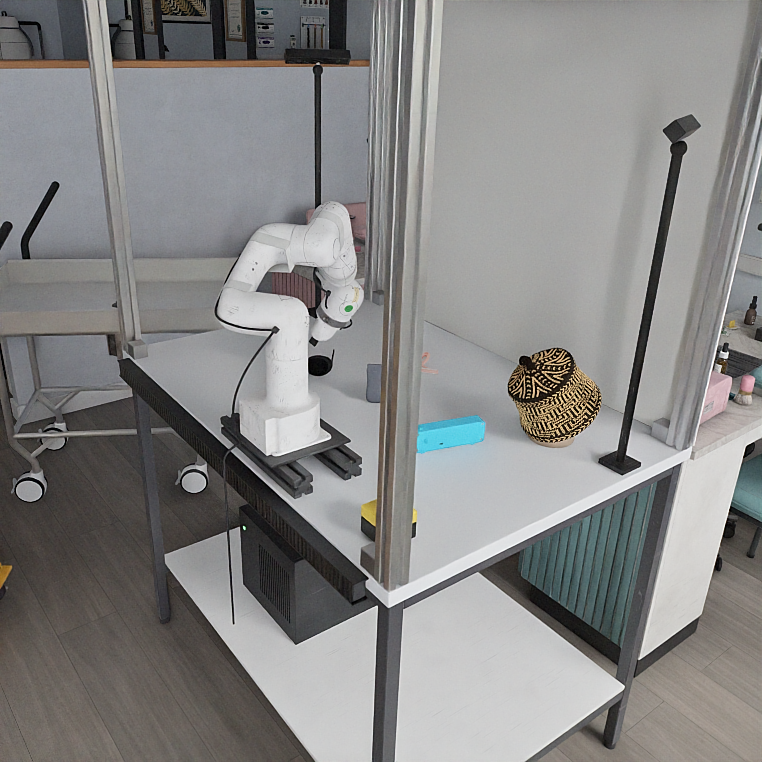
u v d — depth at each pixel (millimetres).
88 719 2019
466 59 1892
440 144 2035
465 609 2116
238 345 2041
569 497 1434
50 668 2171
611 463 1528
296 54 1954
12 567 2556
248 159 3674
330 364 1873
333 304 1743
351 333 2147
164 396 1762
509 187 1874
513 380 1577
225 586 2169
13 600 2414
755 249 2777
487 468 1518
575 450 1594
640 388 1700
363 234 3456
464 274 2076
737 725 2072
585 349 1800
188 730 1998
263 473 1474
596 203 1682
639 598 1788
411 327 1019
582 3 1596
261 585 2068
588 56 1614
